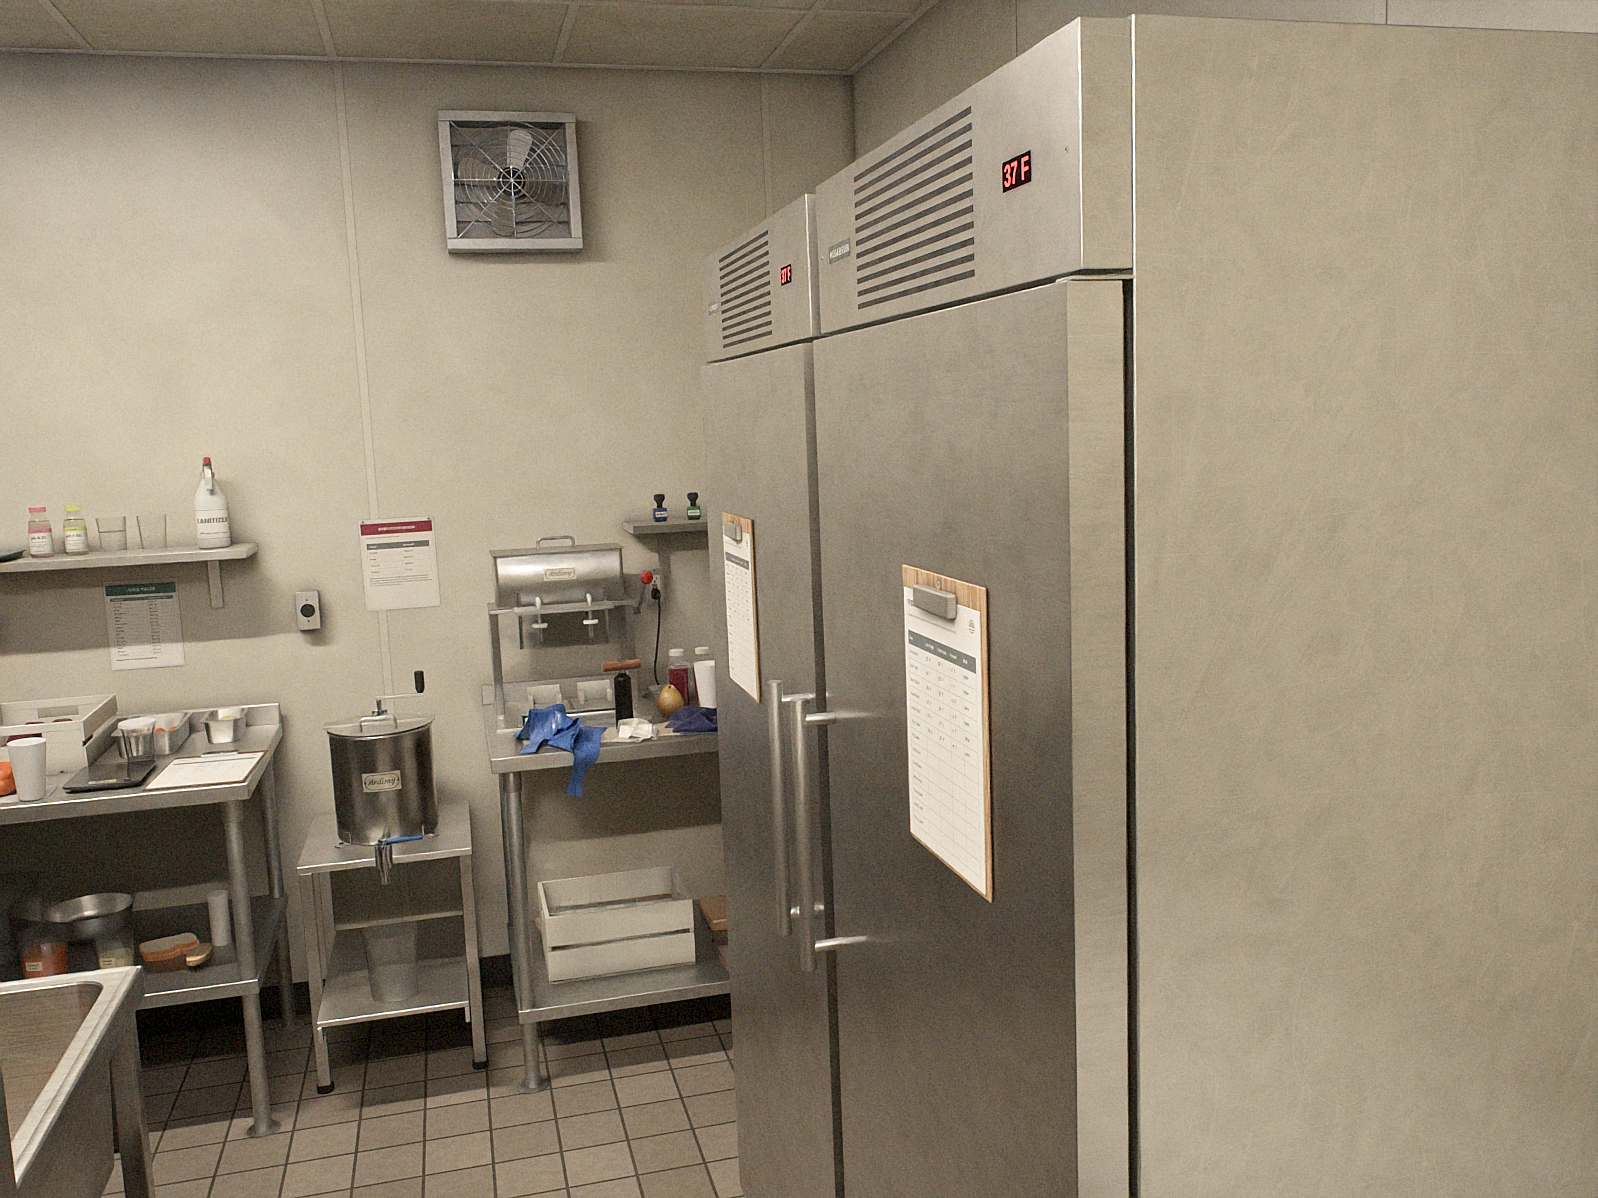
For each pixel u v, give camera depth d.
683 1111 3.360
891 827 1.607
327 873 3.888
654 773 4.204
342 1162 3.187
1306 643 1.159
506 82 3.845
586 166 3.930
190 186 3.666
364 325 3.825
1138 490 1.099
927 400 1.384
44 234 3.589
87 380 3.658
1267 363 1.116
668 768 4.214
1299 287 1.115
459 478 3.943
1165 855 1.148
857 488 1.641
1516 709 1.225
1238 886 1.171
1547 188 1.166
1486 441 1.182
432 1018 3.948
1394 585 1.175
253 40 3.521
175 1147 3.284
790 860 2.131
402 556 3.926
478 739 4.050
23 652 3.698
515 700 4.009
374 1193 3.052
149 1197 2.099
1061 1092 1.185
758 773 2.317
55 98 3.558
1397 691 1.189
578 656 4.098
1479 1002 1.255
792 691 2.037
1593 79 1.165
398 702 3.975
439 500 3.936
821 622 1.895
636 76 3.936
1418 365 1.154
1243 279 1.101
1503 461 1.189
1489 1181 1.284
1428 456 1.168
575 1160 3.156
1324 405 1.135
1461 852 1.229
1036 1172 1.253
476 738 4.048
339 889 3.996
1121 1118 1.171
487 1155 3.193
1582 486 1.214
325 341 3.803
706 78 3.989
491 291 3.903
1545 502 1.206
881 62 3.839
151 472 3.727
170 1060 3.746
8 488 3.640
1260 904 1.179
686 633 4.177
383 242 3.811
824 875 1.942
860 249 1.601
